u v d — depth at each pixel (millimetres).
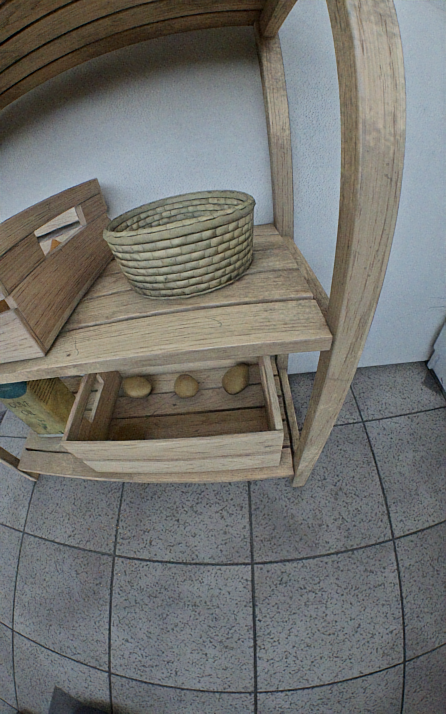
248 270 284
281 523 467
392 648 229
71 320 270
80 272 288
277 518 475
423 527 388
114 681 234
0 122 194
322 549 415
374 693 161
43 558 431
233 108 256
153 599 380
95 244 320
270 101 222
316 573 384
